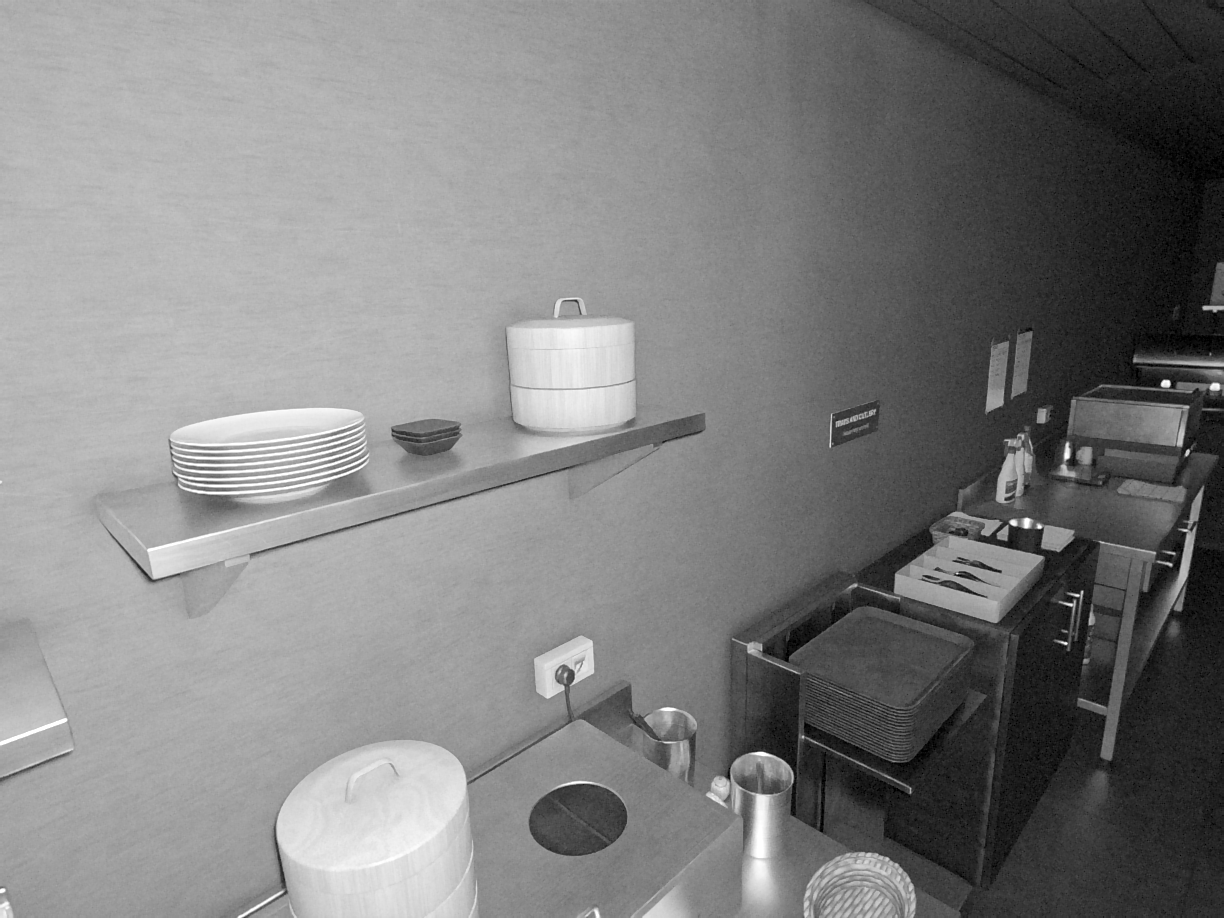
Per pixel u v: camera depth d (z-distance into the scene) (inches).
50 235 29.04
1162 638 138.67
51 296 29.35
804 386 73.21
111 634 32.72
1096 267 151.14
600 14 47.27
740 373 64.84
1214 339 178.95
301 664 39.41
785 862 45.42
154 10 30.33
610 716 57.83
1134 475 125.52
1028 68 96.07
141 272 31.42
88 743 32.73
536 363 40.09
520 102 43.91
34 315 29.06
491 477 34.49
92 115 29.40
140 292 31.51
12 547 29.69
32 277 28.84
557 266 47.93
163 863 35.85
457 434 37.50
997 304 110.83
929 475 101.51
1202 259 241.87
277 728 38.99
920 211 86.32
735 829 39.29
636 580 58.83
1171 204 200.35
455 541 45.45
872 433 86.24
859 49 70.85
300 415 34.63
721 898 39.32
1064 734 98.86
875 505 90.03
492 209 43.66
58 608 31.14
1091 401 134.76
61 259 29.40
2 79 27.33
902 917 40.21
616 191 50.68
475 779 48.60
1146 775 101.89
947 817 81.90
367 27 36.71
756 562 71.79
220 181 33.05
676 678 64.99
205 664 35.83
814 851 46.20
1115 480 125.14
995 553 89.21
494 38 41.98
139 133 30.61
